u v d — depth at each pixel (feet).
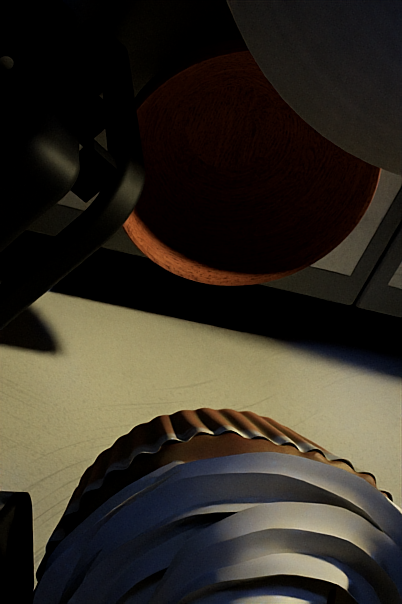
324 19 0.507
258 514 0.403
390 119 0.554
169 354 1.577
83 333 1.535
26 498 0.470
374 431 1.619
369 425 1.628
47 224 1.466
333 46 0.518
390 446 1.602
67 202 1.445
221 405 1.520
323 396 1.646
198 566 0.386
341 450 1.542
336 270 1.604
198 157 1.392
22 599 0.460
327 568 0.397
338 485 0.433
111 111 1.030
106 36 1.210
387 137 0.562
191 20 1.274
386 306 1.672
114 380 1.470
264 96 1.337
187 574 0.387
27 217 0.886
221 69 1.277
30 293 0.955
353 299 1.651
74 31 1.159
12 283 0.949
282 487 0.418
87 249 0.927
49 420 1.345
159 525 0.409
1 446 1.269
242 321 1.740
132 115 1.040
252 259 1.397
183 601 0.385
